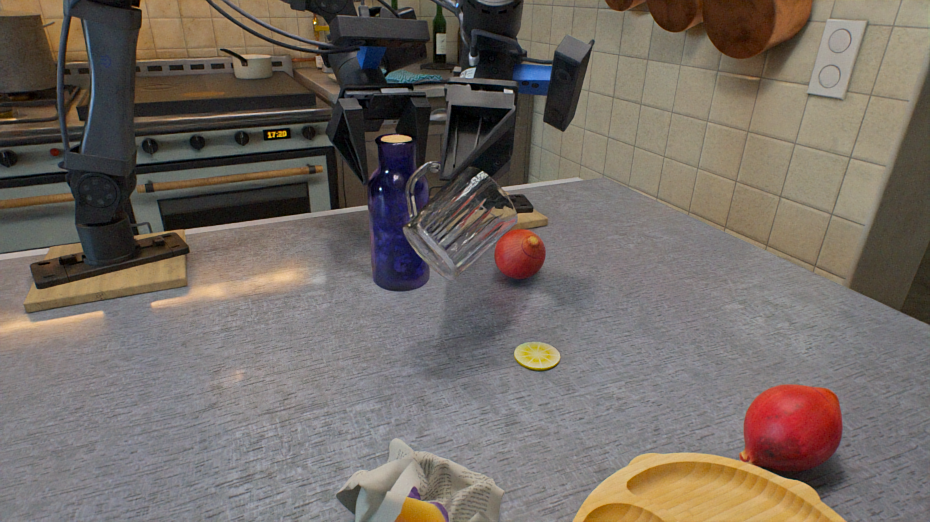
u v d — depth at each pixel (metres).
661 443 0.522
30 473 0.478
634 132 1.777
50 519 0.438
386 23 0.693
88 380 0.590
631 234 0.967
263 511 0.447
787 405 0.471
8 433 0.520
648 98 1.698
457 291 0.776
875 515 0.453
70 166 0.711
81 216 0.737
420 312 0.724
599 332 0.689
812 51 1.239
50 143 1.525
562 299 0.760
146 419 0.539
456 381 0.599
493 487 0.432
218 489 0.466
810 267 1.334
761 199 1.418
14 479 0.472
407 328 0.690
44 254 0.859
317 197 1.976
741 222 1.483
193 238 0.922
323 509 0.450
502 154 0.634
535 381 0.601
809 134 1.279
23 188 1.589
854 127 1.190
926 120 1.134
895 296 1.394
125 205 1.718
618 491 0.406
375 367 0.618
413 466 0.416
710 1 1.289
